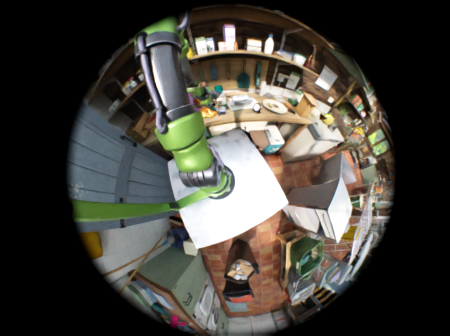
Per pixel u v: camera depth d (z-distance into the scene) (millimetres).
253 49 187
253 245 952
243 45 192
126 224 208
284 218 1043
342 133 528
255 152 433
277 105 552
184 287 263
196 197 292
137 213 105
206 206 364
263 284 630
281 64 277
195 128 86
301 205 596
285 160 1218
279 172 1268
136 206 110
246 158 425
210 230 328
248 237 1000
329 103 504
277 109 537
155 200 544
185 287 271
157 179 620
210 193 283
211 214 352
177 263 501
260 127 656
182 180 152
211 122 524
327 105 556
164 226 907
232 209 356
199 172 146
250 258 577
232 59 310
